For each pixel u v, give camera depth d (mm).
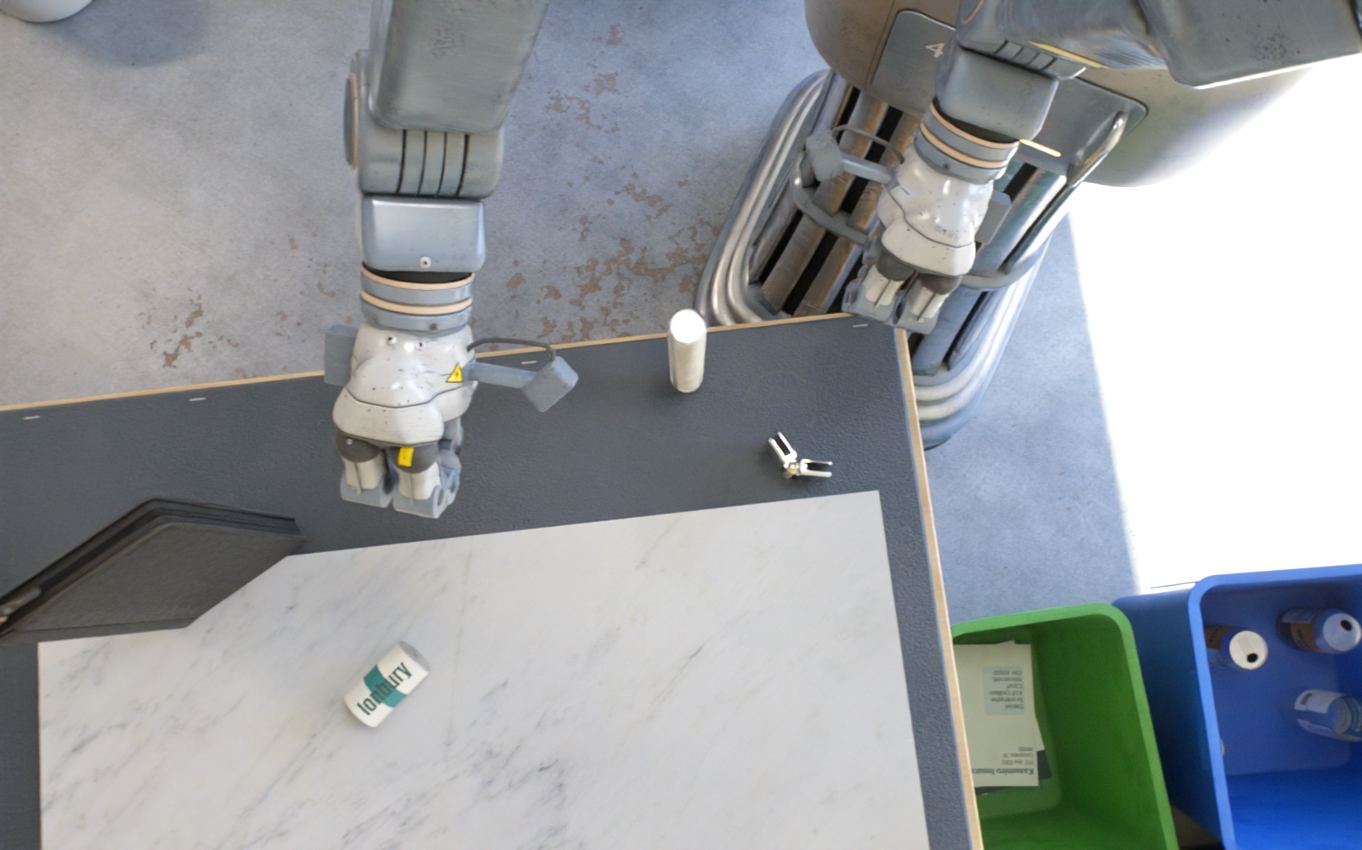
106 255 1788
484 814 819
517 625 841
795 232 1286
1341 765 1621
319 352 1756
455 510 860
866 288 680
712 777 820
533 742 827
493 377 571
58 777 828
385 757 827
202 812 822
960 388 1509
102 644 844
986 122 608
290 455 869
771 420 868
